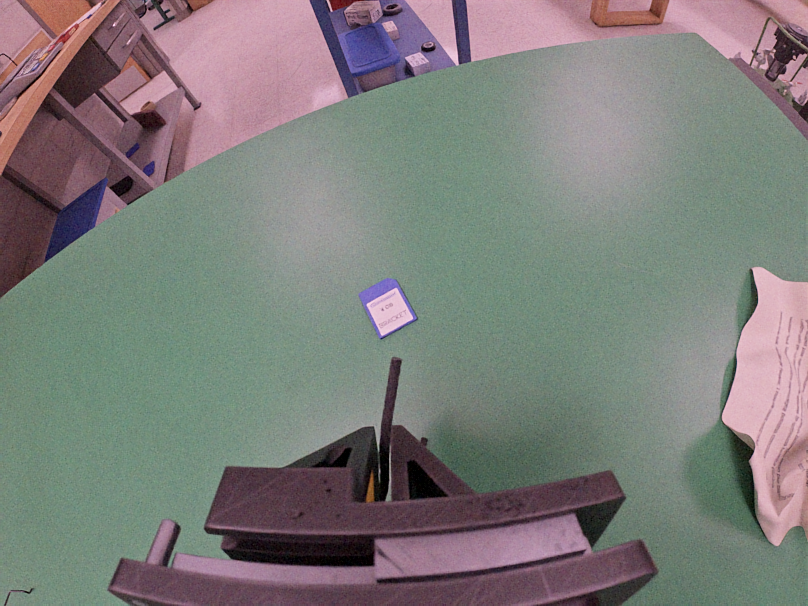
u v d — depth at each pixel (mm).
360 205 240
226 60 2114
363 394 193
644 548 50
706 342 169
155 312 242
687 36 267
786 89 804
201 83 2054
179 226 270
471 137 247
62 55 772
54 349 256
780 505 114
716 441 149
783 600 105
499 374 185
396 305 206
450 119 257
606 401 170
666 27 1539
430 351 196
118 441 208
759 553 120
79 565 175
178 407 209
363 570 58
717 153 210
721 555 126
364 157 257
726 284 177
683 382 164
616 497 61
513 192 224
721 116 222
